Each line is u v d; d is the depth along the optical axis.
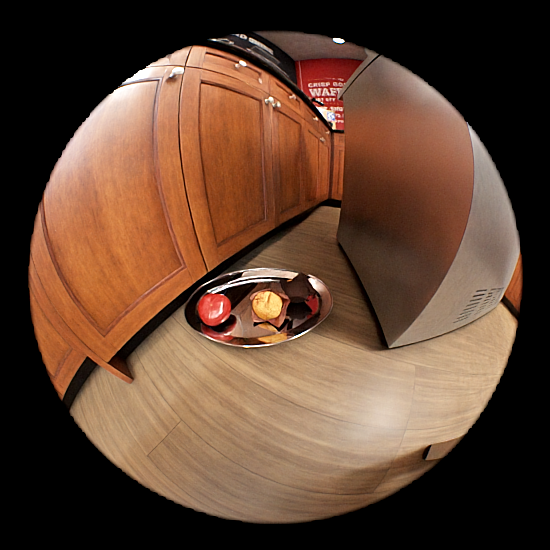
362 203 0.420
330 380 0.259
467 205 0.063
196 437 0.150
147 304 0.254
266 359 0.310
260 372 0.285
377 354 0.288
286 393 0.246
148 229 0.223
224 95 0.180
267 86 0.239
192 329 0.370
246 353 0.322
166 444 0.111
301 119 0.508
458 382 0.115
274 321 0.385
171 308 0.402
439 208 0.125
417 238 0.196
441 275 0.140
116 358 0.206
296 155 0.619
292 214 0.776
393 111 0.111
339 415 0.194
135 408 0.153
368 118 0.217
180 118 0.148
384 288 0.321
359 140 0.325
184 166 0.228
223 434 0.168
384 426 0.144
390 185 0.251
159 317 0.365
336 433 0.163
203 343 0.338
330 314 0.403
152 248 0.244
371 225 0.380
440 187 0.107
